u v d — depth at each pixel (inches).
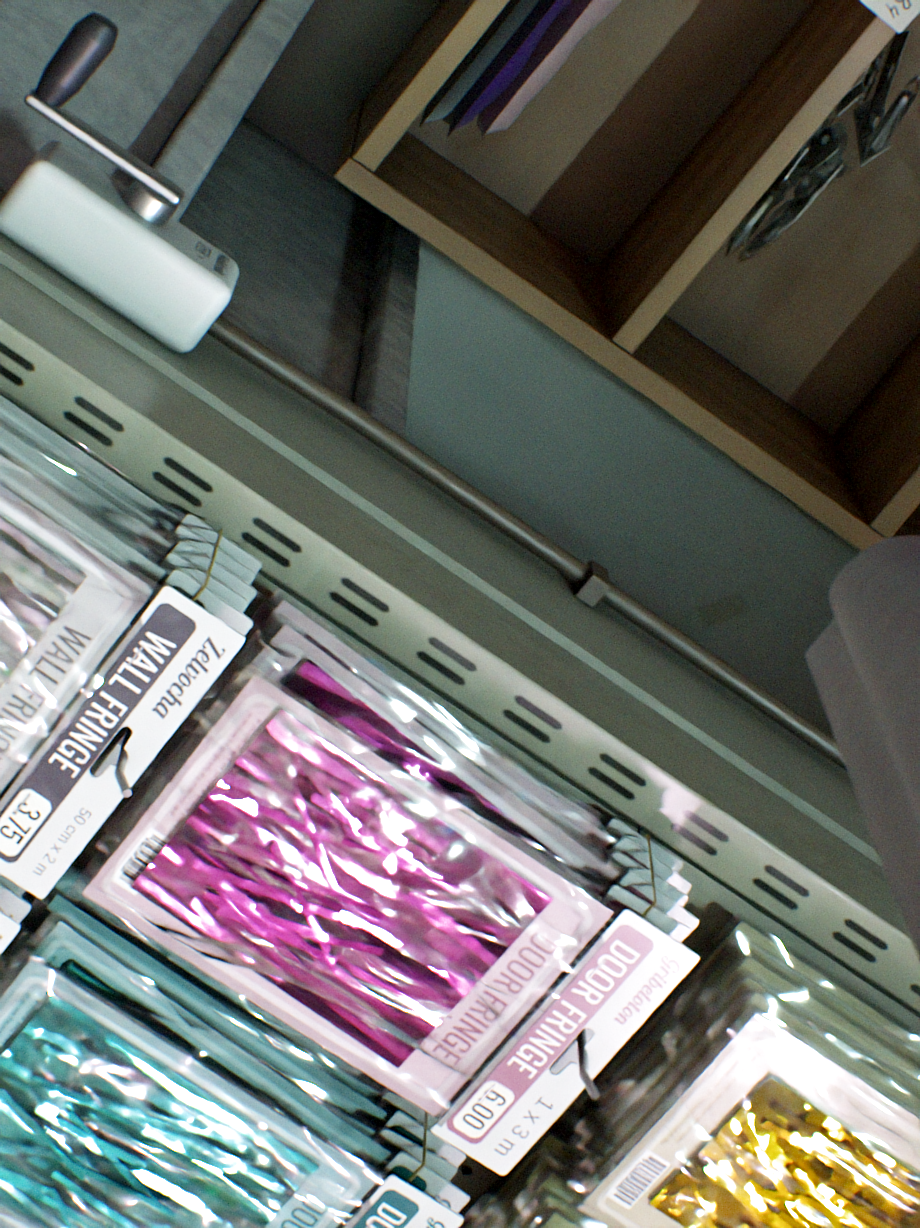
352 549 55.73
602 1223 57.70
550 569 62.74
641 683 60.12
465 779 53.84
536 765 56.93
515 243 92.92
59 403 54.08
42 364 53.81
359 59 96.60
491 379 100.56
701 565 103.02
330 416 61.58
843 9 90.88
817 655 2.20
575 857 54.42
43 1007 53.33
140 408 54.50
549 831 54.23
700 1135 54.43
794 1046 53.79
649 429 101.26
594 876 54.56
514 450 101.47
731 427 90.69
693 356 96.51
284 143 97.57
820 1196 54.46
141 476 54.60
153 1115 53.88
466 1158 59.99
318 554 55.19
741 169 88.94
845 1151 54.21
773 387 100.55
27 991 53.39
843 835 60.98
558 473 101.78
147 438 54.34
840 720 2.07
